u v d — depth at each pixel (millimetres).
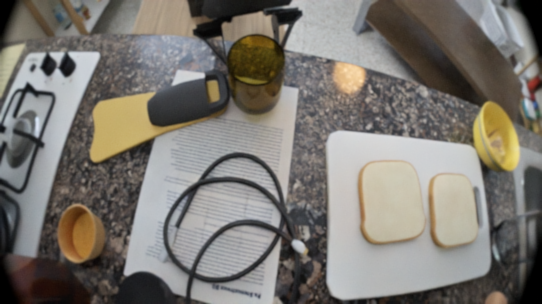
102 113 353
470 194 316
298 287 293
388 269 291
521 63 1558
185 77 388
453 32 1148
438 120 386
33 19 1109
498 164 305
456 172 341
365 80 403
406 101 394
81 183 321
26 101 359
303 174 343
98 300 267
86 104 367
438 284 282
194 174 335
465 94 1345
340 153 343
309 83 394
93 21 1351
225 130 359
